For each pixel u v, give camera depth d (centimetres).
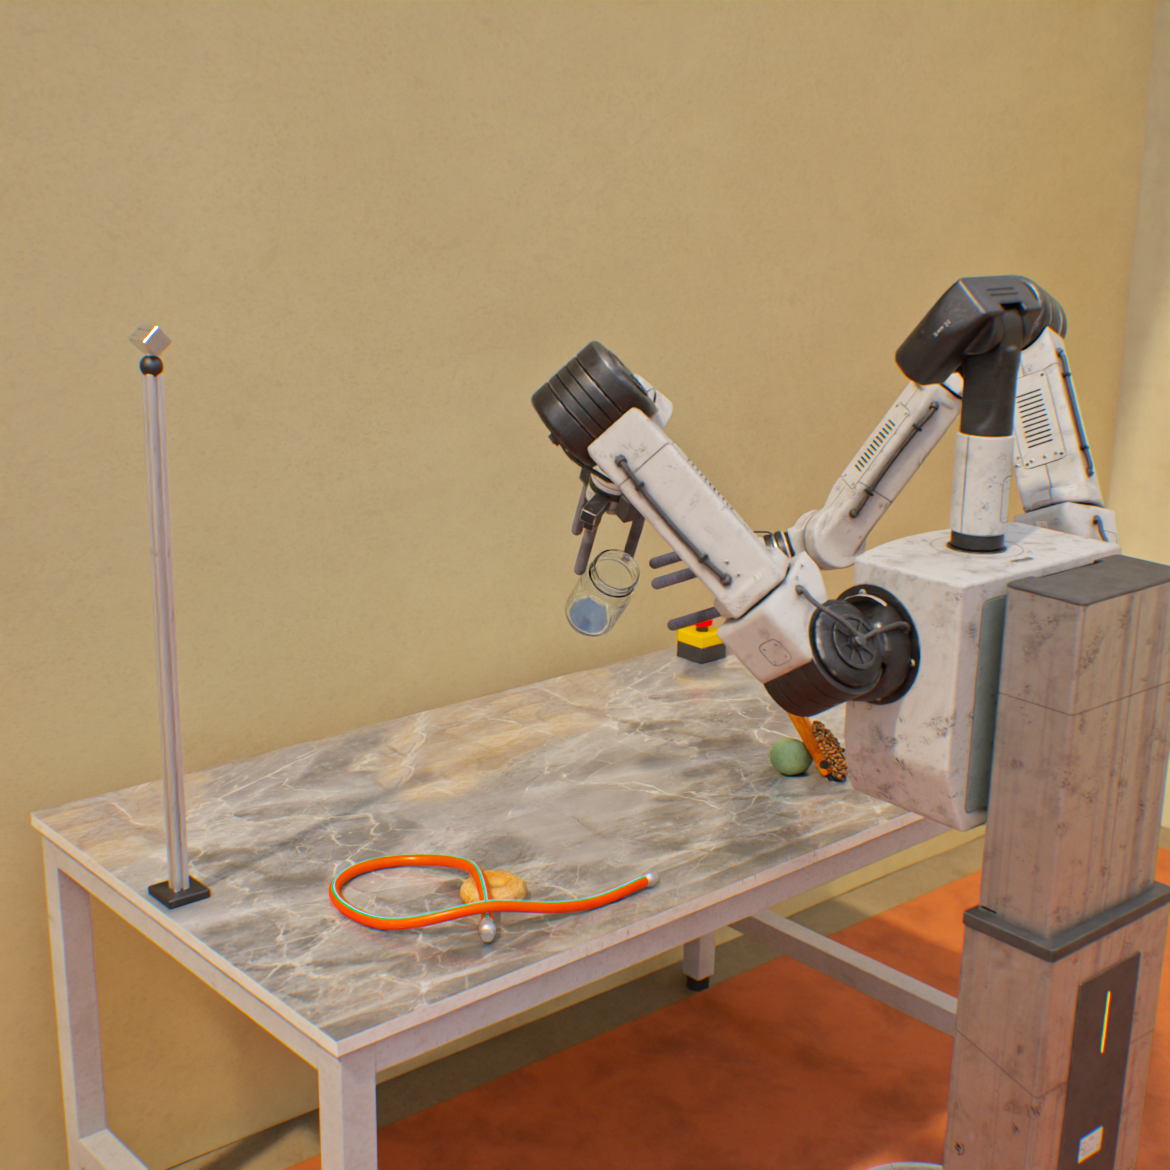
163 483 198.2
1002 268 377.0
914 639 179.1
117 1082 269.2
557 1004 333.2
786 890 230.0
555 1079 307.7
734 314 323.8
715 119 309.6
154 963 268.9
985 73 358.3
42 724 247.1
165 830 233.1
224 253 250.0
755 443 335.7
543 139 284.5
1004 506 186.4
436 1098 302.4
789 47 318.0
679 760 263.6
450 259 277.3
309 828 234.9
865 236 344.0
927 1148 288.2
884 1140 290.4
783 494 344.6
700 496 172.1
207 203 246.5
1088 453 208.4
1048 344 211.5
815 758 257.0
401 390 276.5
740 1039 322.8
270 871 220.8
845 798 249.4
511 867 223.6
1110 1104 191.8
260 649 269.4
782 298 331.7
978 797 183.7
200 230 246.7
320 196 258.6
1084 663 170.1
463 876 220.6
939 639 176.7
